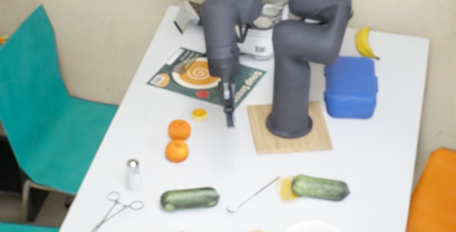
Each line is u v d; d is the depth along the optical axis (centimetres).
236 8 262.4
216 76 265.2
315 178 278.1
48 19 341.7
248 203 278.3
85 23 365.3
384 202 279.1
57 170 330.7
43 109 342.0
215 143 297.1
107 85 378.2
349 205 278.1
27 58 331.4
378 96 314.8
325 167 289.8
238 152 294.2
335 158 292.7
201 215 274.6
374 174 287.7
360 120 305.9
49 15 366.4
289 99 290.3
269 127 298.2
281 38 281.2
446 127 359.2
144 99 312.1
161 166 289.2
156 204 277.5
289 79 286.7
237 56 265.6
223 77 264.7
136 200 278.6
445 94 352.0
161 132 300.5
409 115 308.0
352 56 317.5
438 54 344.1
